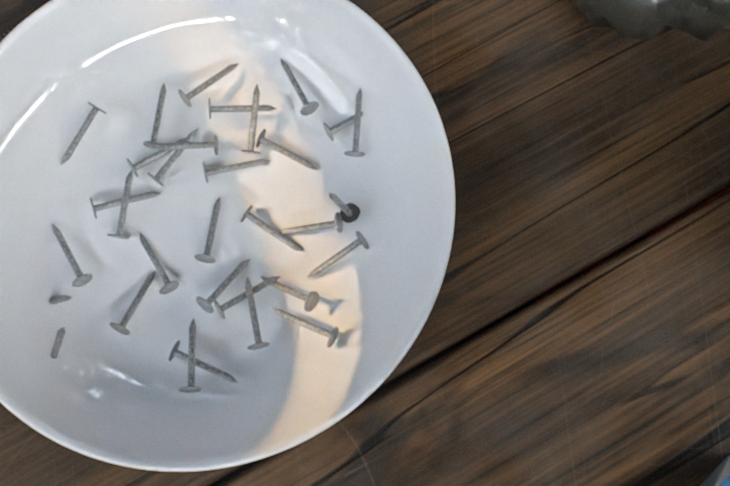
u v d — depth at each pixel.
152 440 0.337
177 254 0.383
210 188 0.391
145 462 0.322
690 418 0.377
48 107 0.385
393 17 0.423
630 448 0.374
